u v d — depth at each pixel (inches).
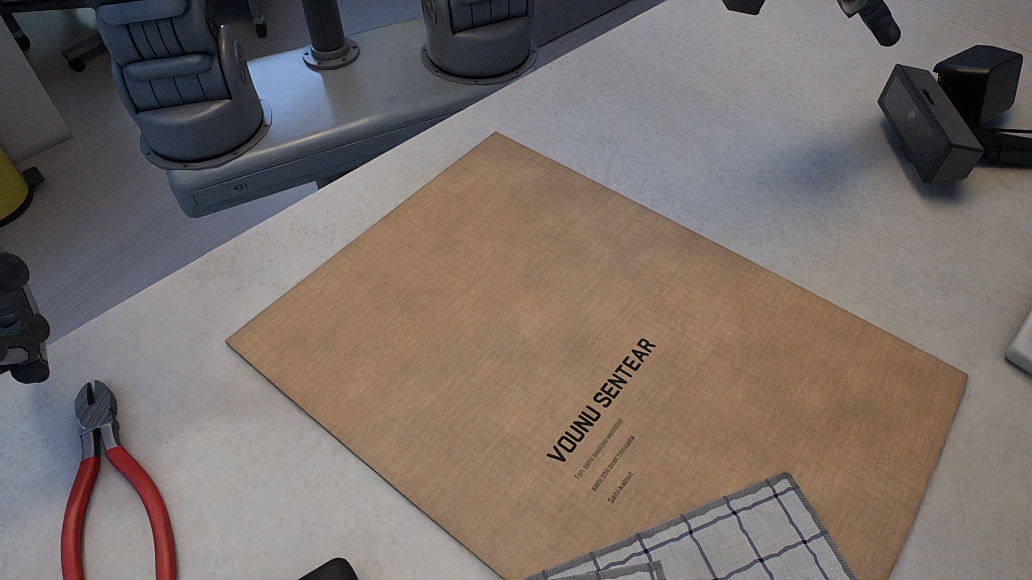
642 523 14.40
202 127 32.18
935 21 29.13
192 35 29.47
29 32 108.39
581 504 14.68
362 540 14.32
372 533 14.42
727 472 15.16
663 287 18.71
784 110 24.47
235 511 14.70
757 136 23.44
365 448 15.53
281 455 15.59
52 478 15.11
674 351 17.32
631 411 16.18
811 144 23.19
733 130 23.65
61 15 111.94
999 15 29.71
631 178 21.94
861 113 24.43
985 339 17.78
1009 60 22.28
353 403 16.30
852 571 13.65
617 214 20.58
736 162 22.51
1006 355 17.24
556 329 17.76
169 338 17.74
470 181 21.54
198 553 14.08
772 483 14.93
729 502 14.65
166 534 14.05
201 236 77.05
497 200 20.97
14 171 78.32
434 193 21.17
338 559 13.36
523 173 21.80
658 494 14.83
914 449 15.49
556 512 14.57
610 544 14.07
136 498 14.85
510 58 37.94
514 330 17.74
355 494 14.99
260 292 18.78
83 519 14.50
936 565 13.91
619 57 26.69
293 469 15.37
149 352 17.44
